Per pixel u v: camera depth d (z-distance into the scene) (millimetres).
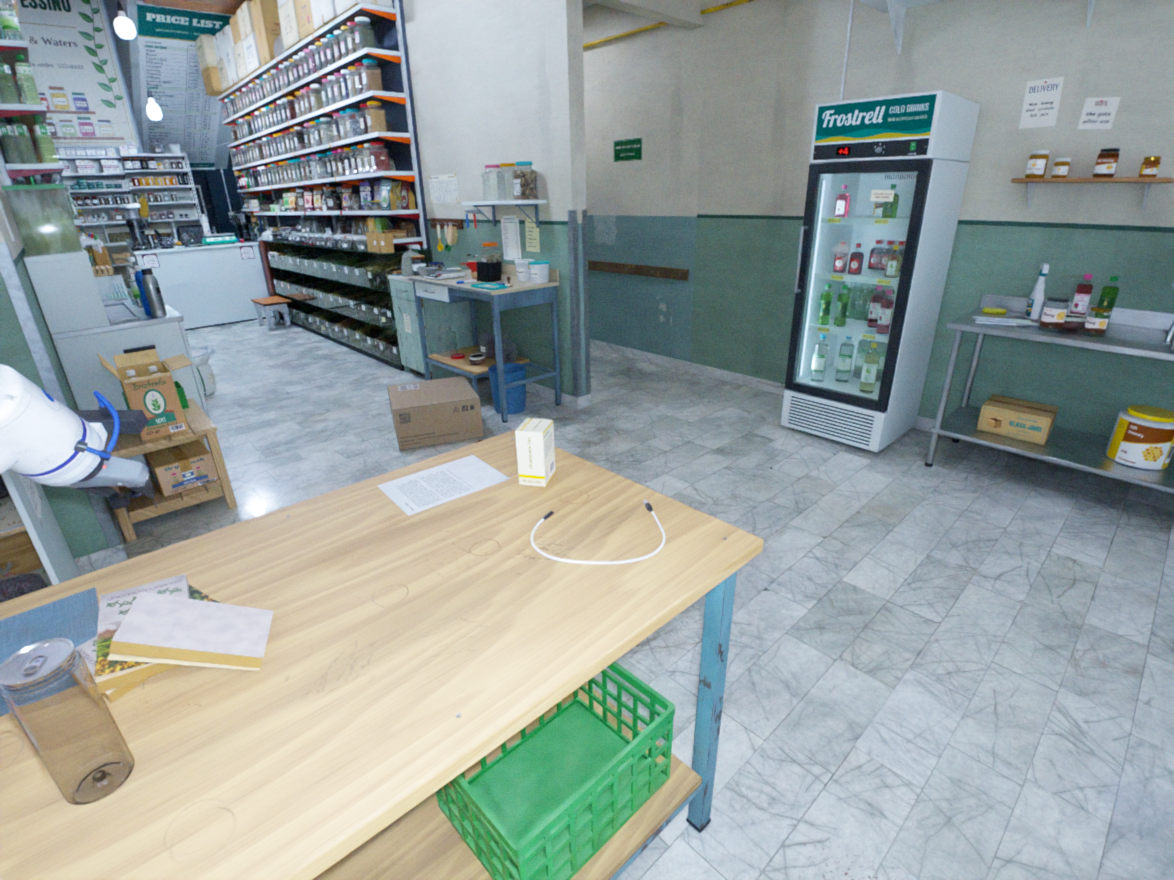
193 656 710
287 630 822
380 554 998
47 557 1729
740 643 1875
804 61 3393
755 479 2949
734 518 2600
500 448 1411
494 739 662
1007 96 2742
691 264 4428
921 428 3503
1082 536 2388
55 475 731
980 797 1361
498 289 3445
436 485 1234
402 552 1002
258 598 890
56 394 2061
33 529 1686
